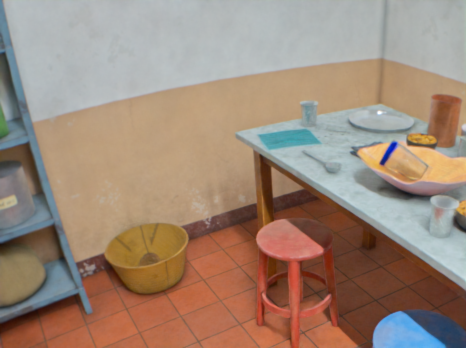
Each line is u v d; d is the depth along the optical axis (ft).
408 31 7.927
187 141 7.549
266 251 5.748
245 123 7.973
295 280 5.877
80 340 6.615
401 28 8.024
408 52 8.151
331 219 9.284
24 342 6.546
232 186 8.558
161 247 8.028
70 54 5.715
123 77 6.344
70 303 7.243
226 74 7.249
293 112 8.387
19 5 4.952
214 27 6.670
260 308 6.707
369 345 6.679
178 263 7.335
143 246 7.941
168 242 7.966
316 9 7.409
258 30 7.093
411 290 7.638
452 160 4.949
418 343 4.585
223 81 7.293
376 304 7.353
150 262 7.659
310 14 7.408
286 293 7.511
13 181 5.490
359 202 4.598
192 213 8.388
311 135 5.980
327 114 6.698
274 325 6.948
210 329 6.855
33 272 6.405
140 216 7.812
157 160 7.430
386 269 8.055
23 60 5.386
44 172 5.512
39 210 6.083
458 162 4.883
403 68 8.422
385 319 4.838
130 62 6.274
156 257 7.746
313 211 9.515
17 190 5.592
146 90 6.662
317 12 7.453
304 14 7.351
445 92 7.877
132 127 6.869
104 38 5.858
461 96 7.636
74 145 6.486
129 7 5.797
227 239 8.681
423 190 4.511
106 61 6.065
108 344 6.570
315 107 6.094
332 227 9.054
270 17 7.066
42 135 6.115
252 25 6.986
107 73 6.174
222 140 7.911
